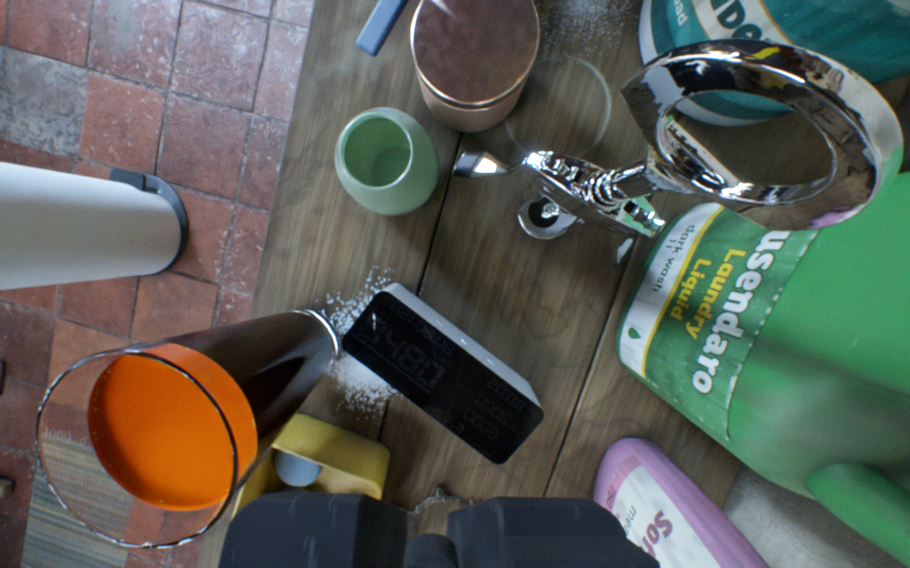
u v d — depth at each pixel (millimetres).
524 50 180
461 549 101
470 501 277
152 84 1008
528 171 154
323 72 247
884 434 115
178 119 1015
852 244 119
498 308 259
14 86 1039
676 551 178
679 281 197
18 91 1040
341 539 68
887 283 105
